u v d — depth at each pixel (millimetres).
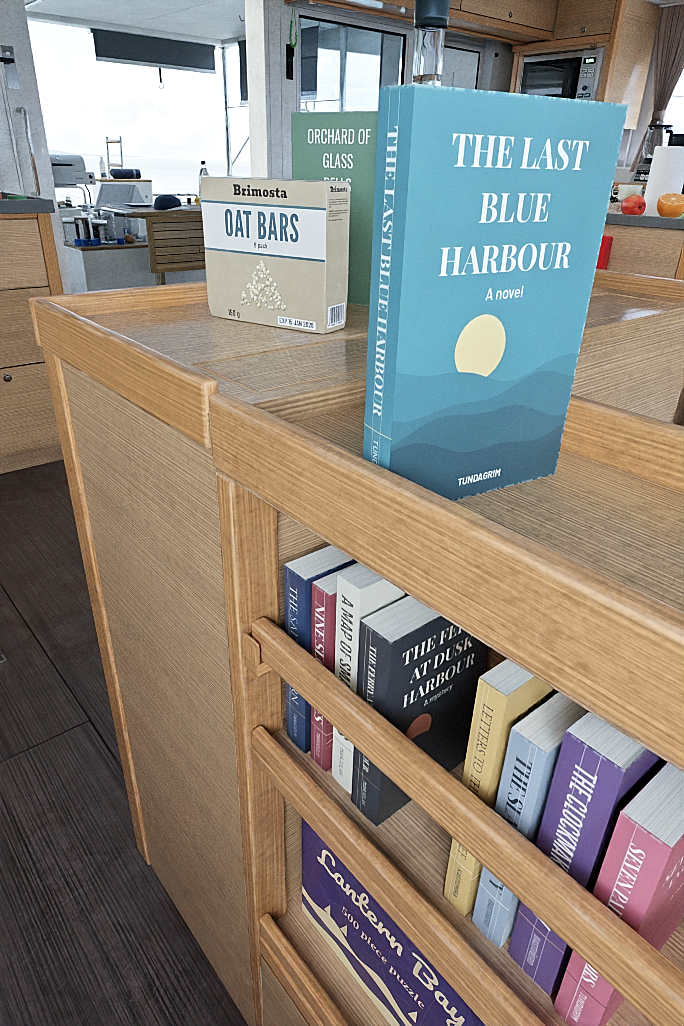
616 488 398
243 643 505
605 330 727
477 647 494
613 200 3344
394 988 594
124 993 954
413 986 564
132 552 658
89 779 1279
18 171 2594
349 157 723
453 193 292
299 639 507
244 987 814
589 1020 372
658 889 315
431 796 379
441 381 335
